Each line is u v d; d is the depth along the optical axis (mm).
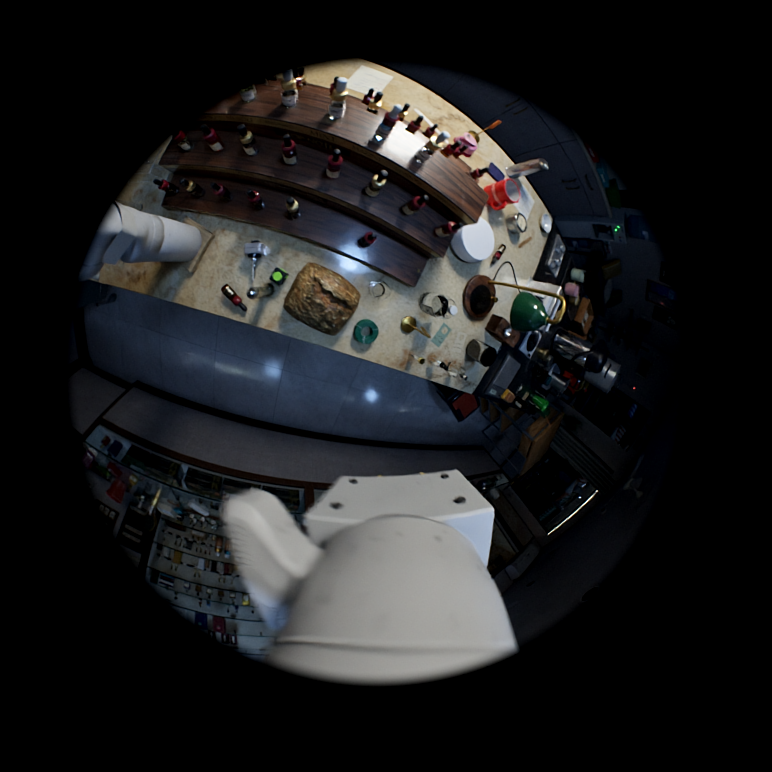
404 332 563
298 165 217
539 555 2092
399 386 1833
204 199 218
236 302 371
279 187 260
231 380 1334
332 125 149
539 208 445
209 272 329
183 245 220
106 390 643
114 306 618
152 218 115
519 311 380
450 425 2393
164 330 946
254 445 1326
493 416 2193
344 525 75
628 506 727
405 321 538
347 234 371
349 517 79
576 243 1382
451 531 55
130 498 776
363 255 405
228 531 50
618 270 1179
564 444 2796
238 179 222
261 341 1282
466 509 74
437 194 263
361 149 193
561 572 890
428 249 380
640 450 1345
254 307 412
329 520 77
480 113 528
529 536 2432
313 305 378
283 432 1609
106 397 614
